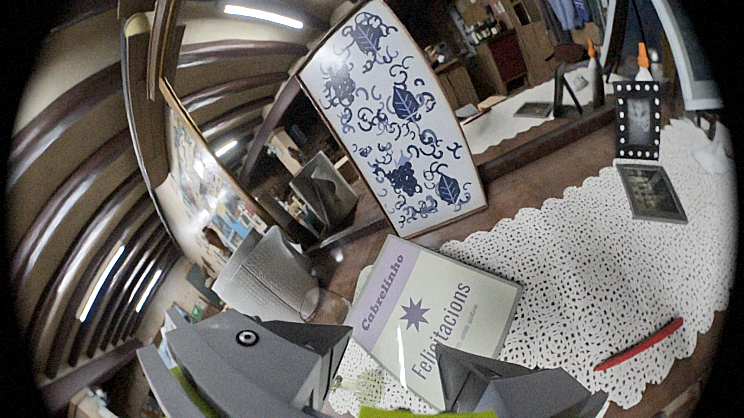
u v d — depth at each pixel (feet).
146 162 1.398
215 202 2.474
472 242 0.856
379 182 1.099
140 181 2.615
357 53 0.713
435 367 0.479
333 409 0.645
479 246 0.809
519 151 0.838
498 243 0.736
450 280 0.607
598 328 0.188
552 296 0.405
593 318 0.222
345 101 0.882
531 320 0.423
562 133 0.620
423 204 1.080
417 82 0.722
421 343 0.552
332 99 0.894
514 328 0.456
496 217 0.837
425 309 0.609
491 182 1.017
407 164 0.978
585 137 0.531
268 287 1.098
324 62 0.777
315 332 0.226
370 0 0.522
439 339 0.524
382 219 1.463
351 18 0.601
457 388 0.169
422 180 1.000
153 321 6.403
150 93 0.723
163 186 2.994
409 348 0.566
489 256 0.733
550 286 0.432
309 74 0.835
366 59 0.722
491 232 0.804
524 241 0.632
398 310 0.668
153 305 6.972
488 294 0.499
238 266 0.966
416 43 0.596
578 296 0.314
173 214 4.246
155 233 5.294
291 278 1.261
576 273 0.360
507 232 0.731
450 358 0.226
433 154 0.897
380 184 1.104
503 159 0.908
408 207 1.127
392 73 0.732
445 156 0.880
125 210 2.378
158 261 6.711
